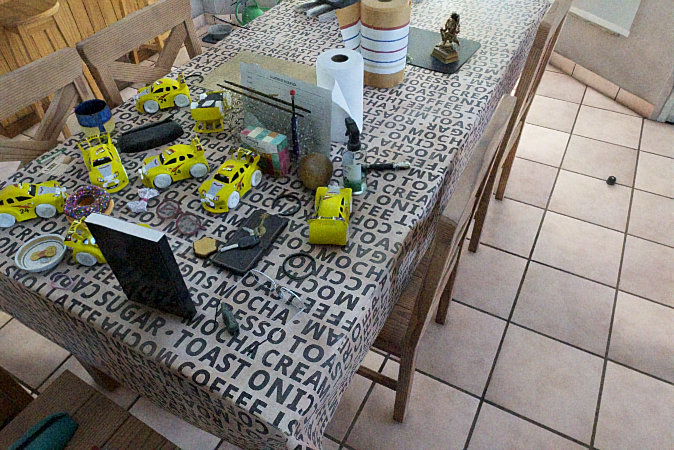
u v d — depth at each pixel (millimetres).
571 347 1669
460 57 1557
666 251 1967
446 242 877
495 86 1428
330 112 1106
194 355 816
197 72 1544
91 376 1582
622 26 2567
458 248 1440
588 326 1727
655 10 2421
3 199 1027
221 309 843
